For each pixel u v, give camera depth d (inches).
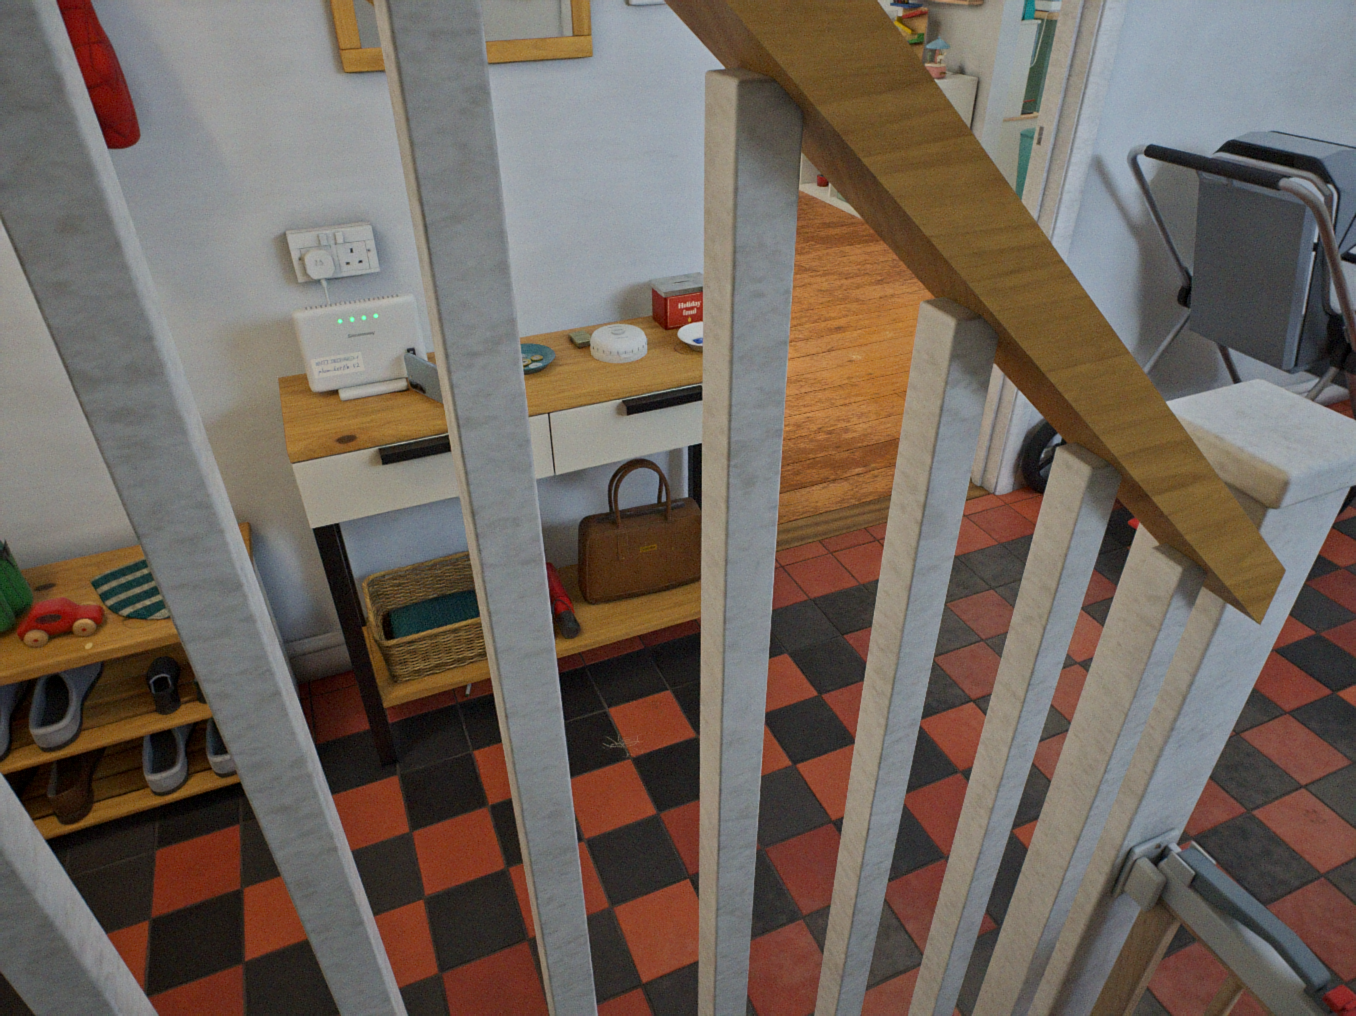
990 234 14.24
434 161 11.04
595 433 65.61
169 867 66.92
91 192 9.83
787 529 102.65
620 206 71.81
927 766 74.06
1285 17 88.51
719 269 13.86
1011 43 178.57
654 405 65.15
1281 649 85.27
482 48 10.62
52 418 63.48
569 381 65.13
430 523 79.98
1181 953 60.58
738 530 16.26
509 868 66.59
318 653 81.66
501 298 12.28
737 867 22.11
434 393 62.32
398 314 61.95
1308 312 82.79
